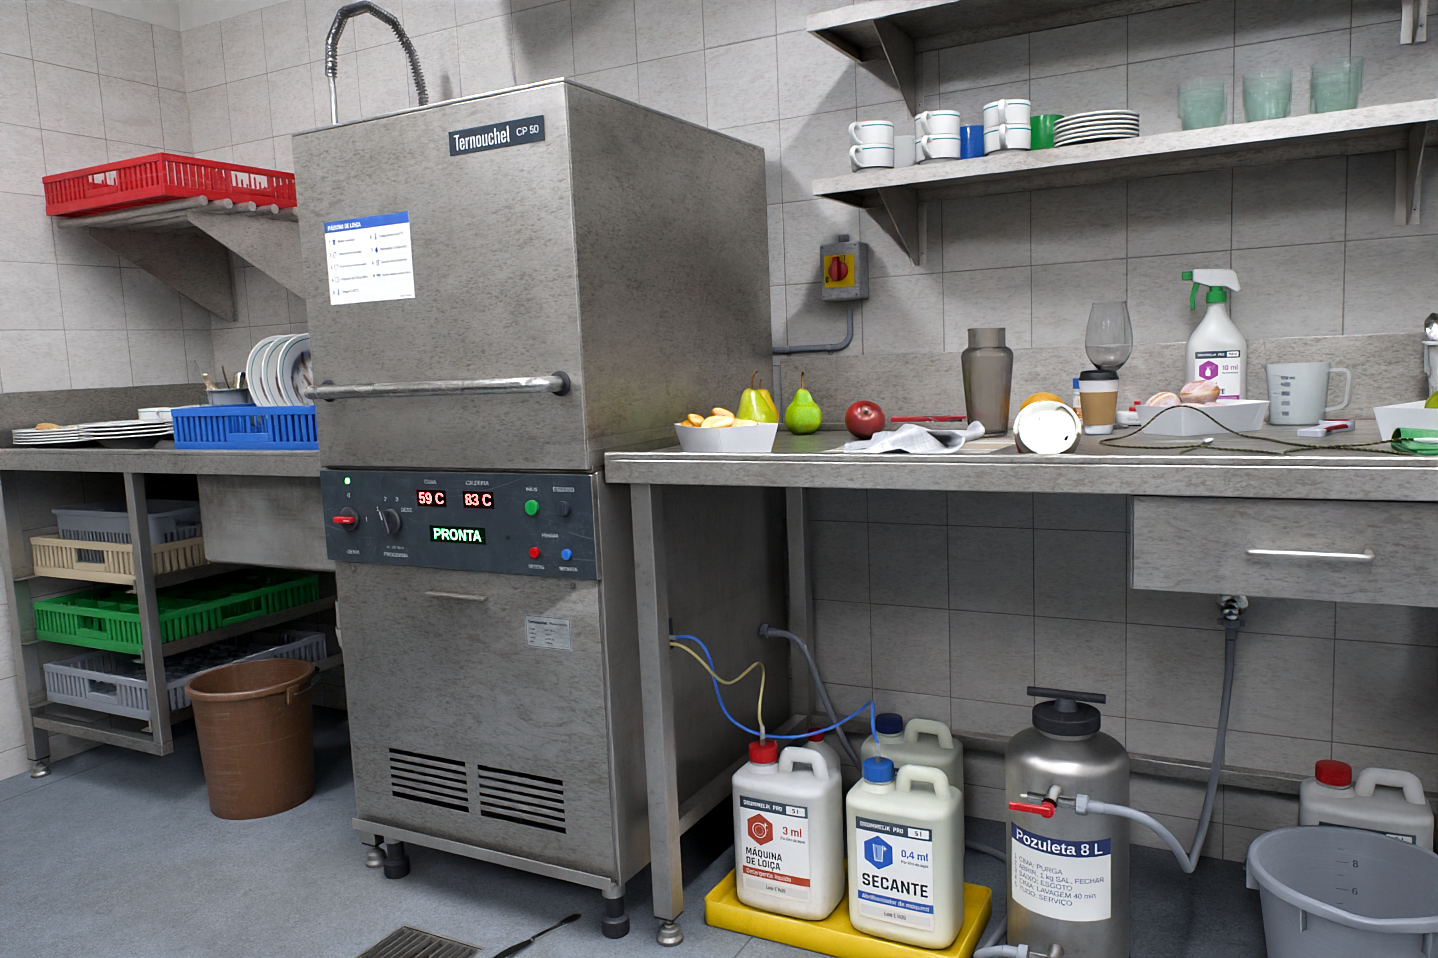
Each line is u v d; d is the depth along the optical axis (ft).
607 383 5.821
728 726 7.146
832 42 6.800
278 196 9.256
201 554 8.626
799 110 7.499
